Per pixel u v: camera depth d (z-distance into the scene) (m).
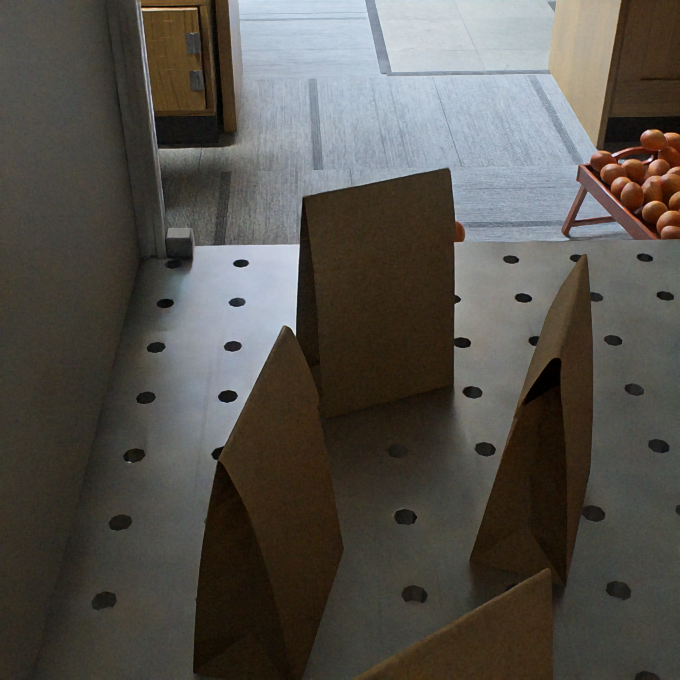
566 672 0.454
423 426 0.593
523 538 0.498
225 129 2.634
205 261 0.746
